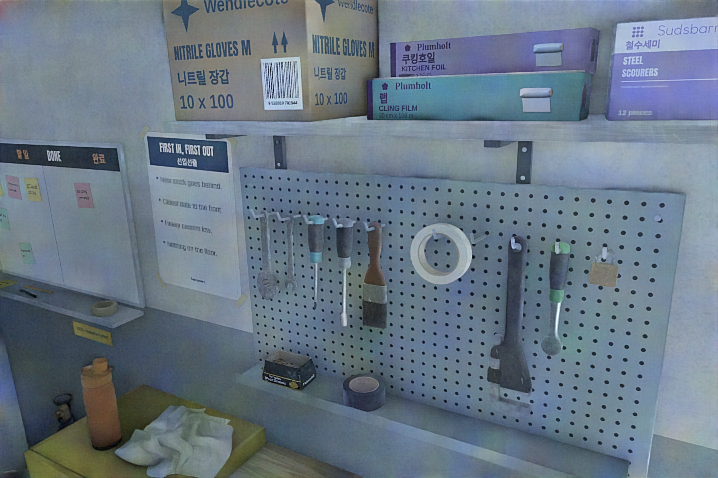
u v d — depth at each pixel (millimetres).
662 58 664
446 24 963
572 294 943
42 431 2142
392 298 1131
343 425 1328
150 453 1349
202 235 1407
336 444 1356
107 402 1366
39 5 1505
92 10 1404
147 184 1466
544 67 798
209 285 1441
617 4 827
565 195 907
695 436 927
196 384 1578
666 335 885
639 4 813
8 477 2118
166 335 1591
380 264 1125
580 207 900
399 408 1141
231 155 1290
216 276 1419
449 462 1197
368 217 1111
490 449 1004
